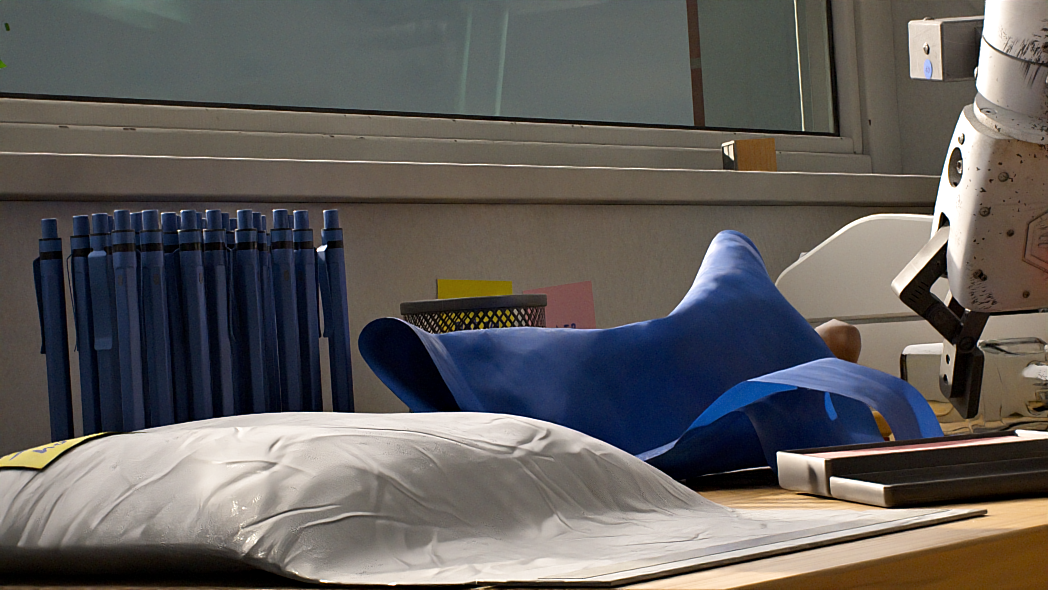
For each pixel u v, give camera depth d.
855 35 2.308
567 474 0.955
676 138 2.078
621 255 1.820
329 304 1.309
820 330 1.606
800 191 1.956
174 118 1.643
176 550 0.864
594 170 1.753
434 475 0.903
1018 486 1.027
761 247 1.962
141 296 1.212
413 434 0.929
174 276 1.246
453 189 1.635
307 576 0.828
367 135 1.787
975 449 1.100
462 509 0.895
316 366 1.298
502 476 0.926
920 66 1.460
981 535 0.868
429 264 1.657
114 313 1.221
